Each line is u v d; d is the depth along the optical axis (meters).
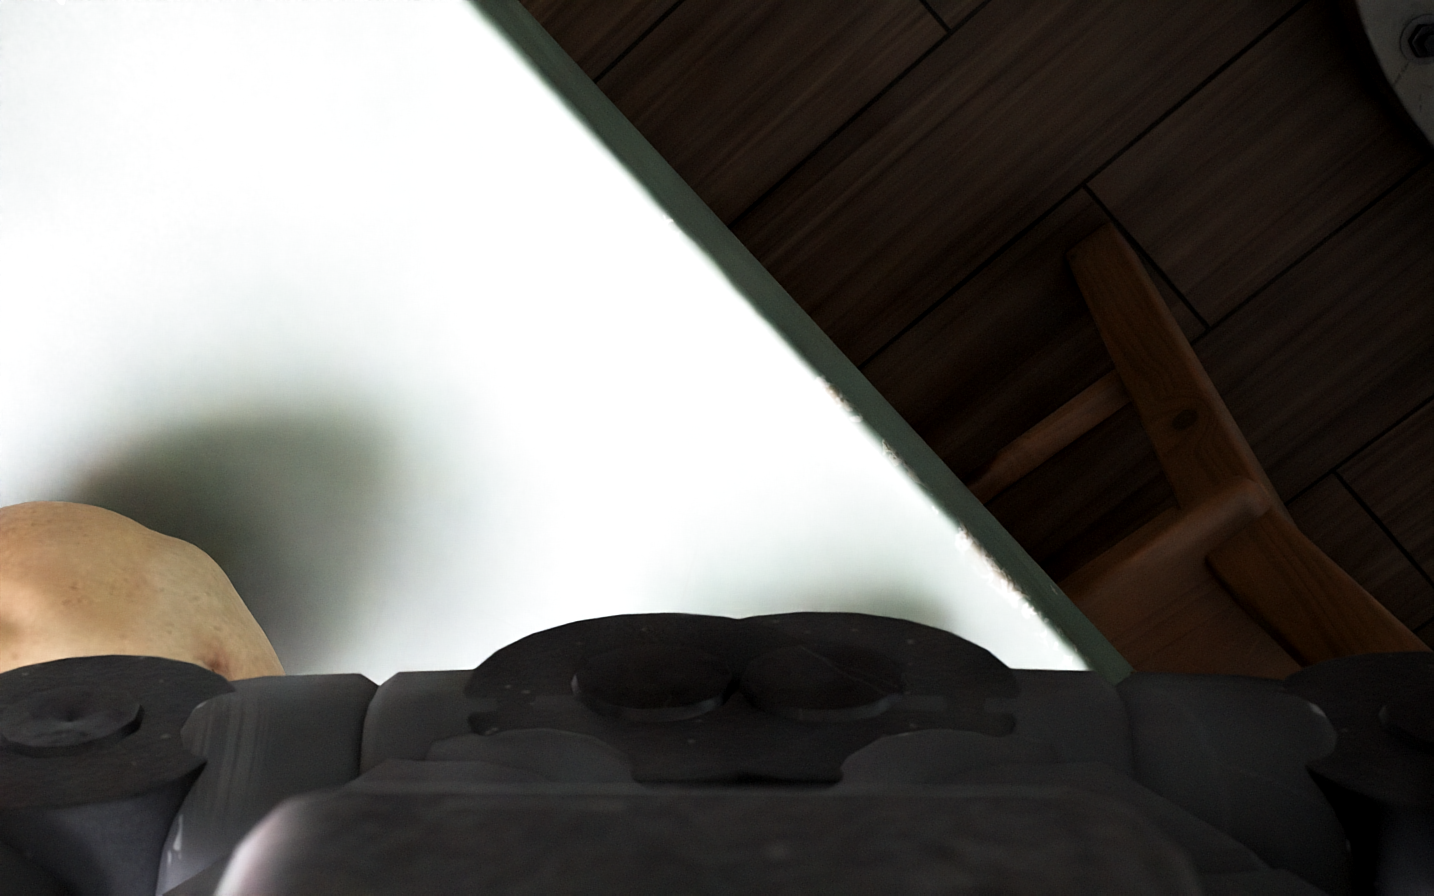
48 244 0.454
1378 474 1.210
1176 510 0.834
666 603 0.467
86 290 0.457
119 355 0.462
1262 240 1.170
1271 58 1.134
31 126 0.445
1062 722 0.088
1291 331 1.187
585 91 0.452
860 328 1.216
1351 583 0.688
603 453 0.456
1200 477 0.830
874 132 1.175
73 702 0.096
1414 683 0.090
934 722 0.088
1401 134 1.141
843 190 1.189
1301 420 1.204
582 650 0.097
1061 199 1.175
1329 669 0.092
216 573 0.441
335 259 0.448
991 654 0.094
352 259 0.447
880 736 0.087
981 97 1.161
